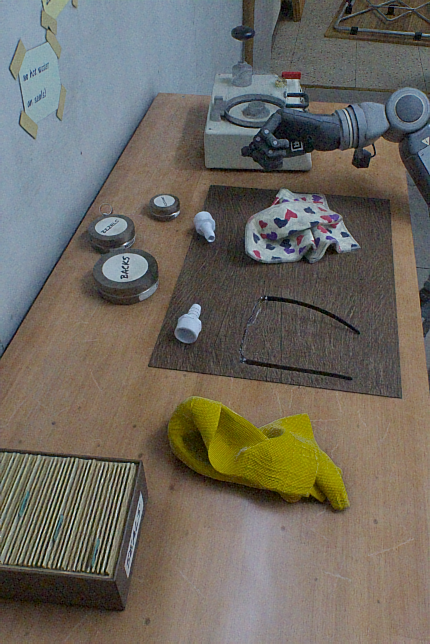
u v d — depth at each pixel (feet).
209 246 2.877
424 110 2.810
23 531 1.628
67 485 1.736
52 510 1.659
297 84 3.689
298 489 1.846
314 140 2.910
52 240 2.807
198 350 2.376
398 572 1.728
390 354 2.346
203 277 2.707
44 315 2.545
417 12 14.014
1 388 2.254
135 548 1.756
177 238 2.936
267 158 2.887
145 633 1.618
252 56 8.381
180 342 2.410
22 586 1.609
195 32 5.319
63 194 2.873
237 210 3.100
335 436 2.075
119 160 3.510
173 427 1.967
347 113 2.844
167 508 1.885
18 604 1.678
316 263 2.770
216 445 1.942
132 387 2.248
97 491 1.721
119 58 3.437
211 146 3.288
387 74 11.673
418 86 11.236
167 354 2.363
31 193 2.542
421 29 13.345
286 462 1.861
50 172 2.703
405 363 2.317
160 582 1.717
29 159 2.490
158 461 2.011
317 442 2.058
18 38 2.291
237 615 1.648
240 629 1.622
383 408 2.160
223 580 1.719
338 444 2.050
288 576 1.724
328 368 2.297
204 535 1.818
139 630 1.624
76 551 1.592
